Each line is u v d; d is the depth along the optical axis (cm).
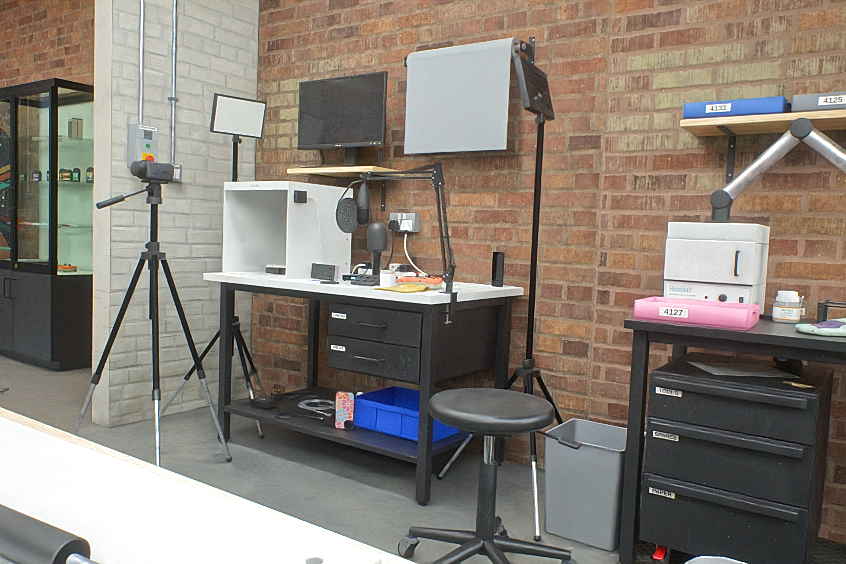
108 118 312.1
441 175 242.3
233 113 323.7
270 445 304.1
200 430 322.3
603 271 268.9
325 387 347.4
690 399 188.2
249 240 313.0
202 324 359.6
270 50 371.0
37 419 329.4
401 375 245.6
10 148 450.7
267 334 380.1
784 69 230.6
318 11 350.0
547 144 280.4
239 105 324.2
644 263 259.7
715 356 226.1
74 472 55.2
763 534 178.9
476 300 263.7
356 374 343.8
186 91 341.3
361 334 255.7
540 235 283.7
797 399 170.6
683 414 189.4
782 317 202.2
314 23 352.0
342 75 342.5
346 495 249.7
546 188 281.5
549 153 280.3
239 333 341.7
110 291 316.1
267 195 319.9
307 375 350.0
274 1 368.0
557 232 279.3
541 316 284.9
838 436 225.2
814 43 225.3
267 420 286.8
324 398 324.3
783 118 210.0
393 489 257.5
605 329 269.2
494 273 284.4
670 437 191.6
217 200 361.8
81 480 53.6
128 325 324.7
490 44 280.3
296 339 367.2
